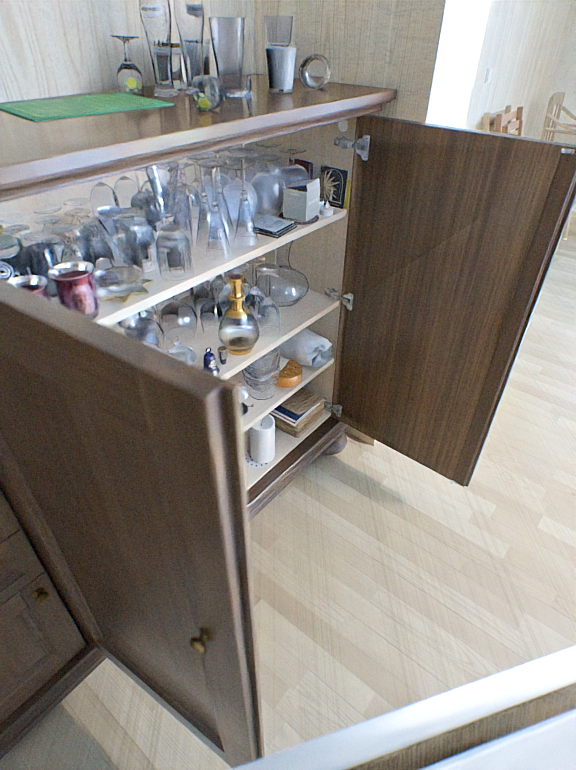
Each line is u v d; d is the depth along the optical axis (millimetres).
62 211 1218
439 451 1674
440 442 1652
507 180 1130
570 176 1041
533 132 4135
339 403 1892
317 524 1729
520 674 622
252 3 1444
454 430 1587
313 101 1105
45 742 1208
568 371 2483
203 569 529
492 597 1523
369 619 1463
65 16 1078
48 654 1160
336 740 564
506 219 1173
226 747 968
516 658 1380
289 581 1556
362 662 1366
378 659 1373
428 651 1392
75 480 659
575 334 2768
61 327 425
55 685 1185
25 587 1004
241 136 961
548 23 3394
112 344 405
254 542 1668
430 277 1379
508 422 2170
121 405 434
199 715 1013
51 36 1073
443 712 584
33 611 1049
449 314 1396
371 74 1329
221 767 1173
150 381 382
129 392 412
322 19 1341
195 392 357
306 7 1353
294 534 1695
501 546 1668
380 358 1645
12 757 1183
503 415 2207
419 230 1332
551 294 3155
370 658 1375
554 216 1097
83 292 883
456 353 1443
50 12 1053
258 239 1264
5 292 475
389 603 1503
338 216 1444
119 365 397
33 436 662
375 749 551
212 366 1298
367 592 1530
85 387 457
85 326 427
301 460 1802
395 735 564
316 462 1964
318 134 1406
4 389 628
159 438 425
